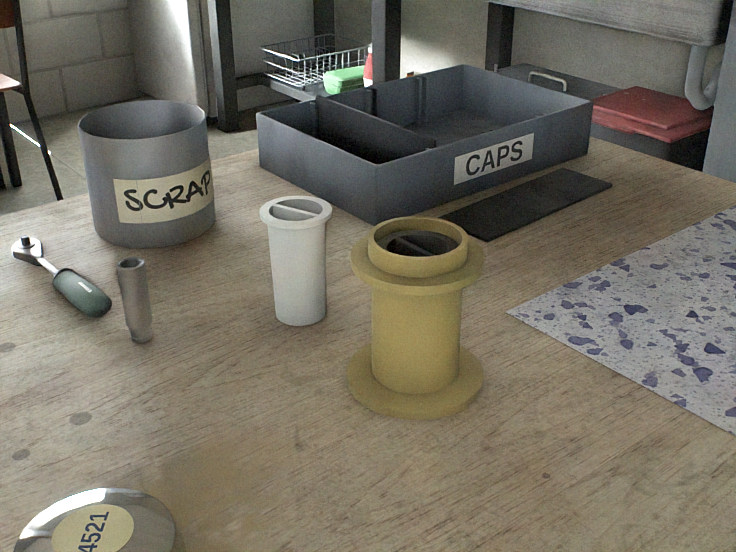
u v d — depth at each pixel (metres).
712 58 2.498
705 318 0.663
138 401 0.580
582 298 0.691
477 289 0.708
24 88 2.642
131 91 4.023
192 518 0.485
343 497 0.498
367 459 0.527
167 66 3.714
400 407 0.561
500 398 0.579
